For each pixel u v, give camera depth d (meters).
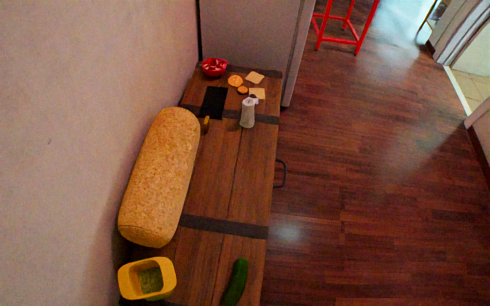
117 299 0.757
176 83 1.114
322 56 2.037
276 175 1.444
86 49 0.468
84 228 0.561
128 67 0.669
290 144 1.556
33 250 0.388
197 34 1.285
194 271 0.736
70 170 0.489
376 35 2.333
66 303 0.486
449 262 1.210
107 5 0.495
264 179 0.908
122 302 0.665
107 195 0.665
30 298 0.382
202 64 1.121
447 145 1.652
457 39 1.962
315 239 1.269
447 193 1.443
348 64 2.013
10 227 0.336
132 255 0.743
